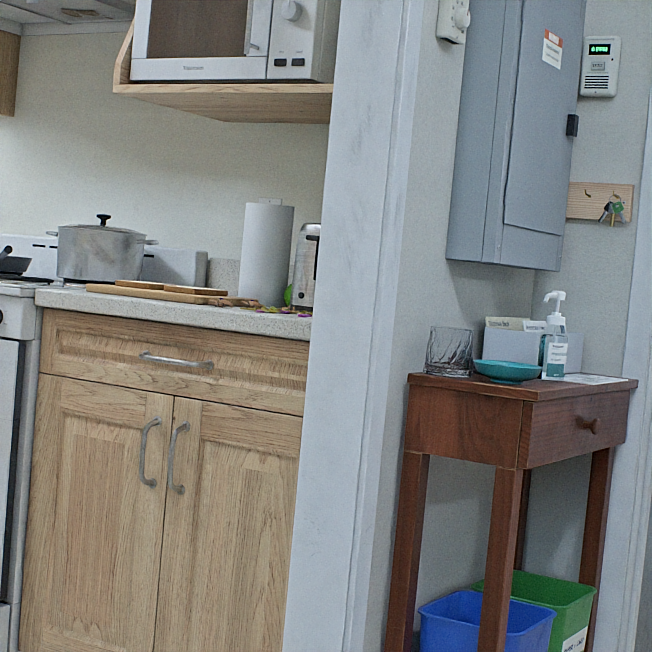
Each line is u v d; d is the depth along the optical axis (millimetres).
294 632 2098
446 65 2160
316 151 2933
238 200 3053
